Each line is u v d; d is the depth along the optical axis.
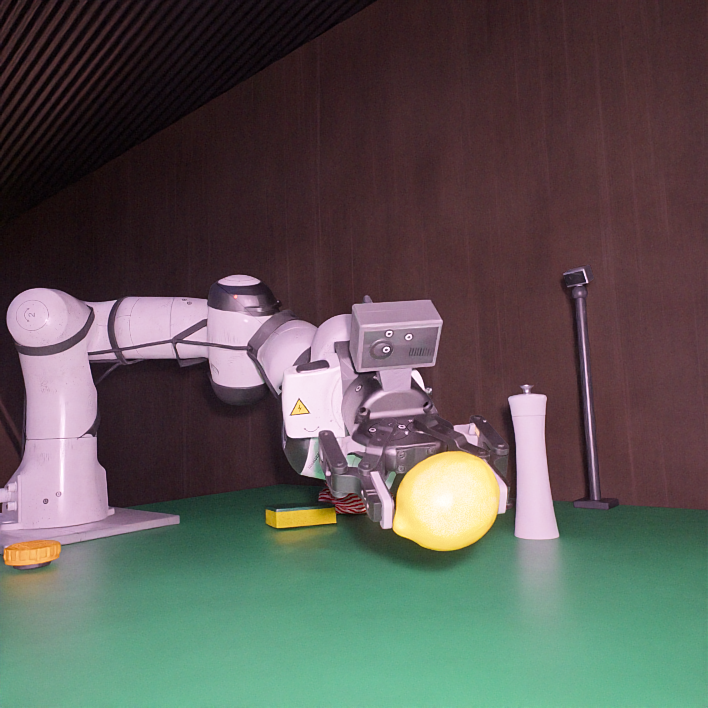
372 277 2.434
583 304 1.086
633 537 0.794
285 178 2.808
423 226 2.286
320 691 0.379
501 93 2.103
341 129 2.593
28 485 0.962
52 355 0.961
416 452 0.447
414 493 0.366
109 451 3.719
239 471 2.904
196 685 0.394
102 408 3.806
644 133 1.787
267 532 0.924
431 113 2.291
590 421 1.064
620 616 0.495
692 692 0.360
